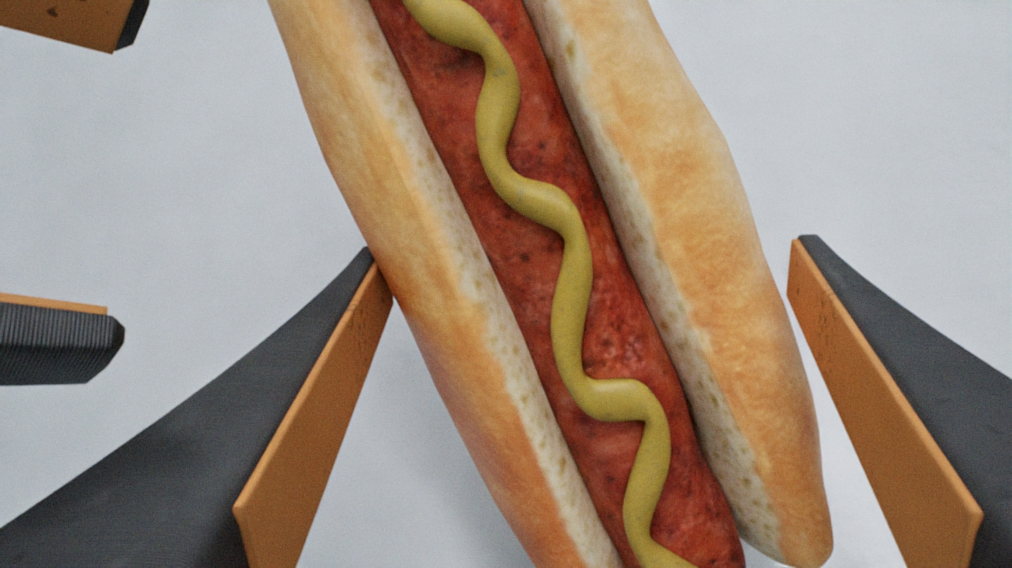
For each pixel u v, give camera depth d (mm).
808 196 232
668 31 263
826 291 130
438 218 131
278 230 265
